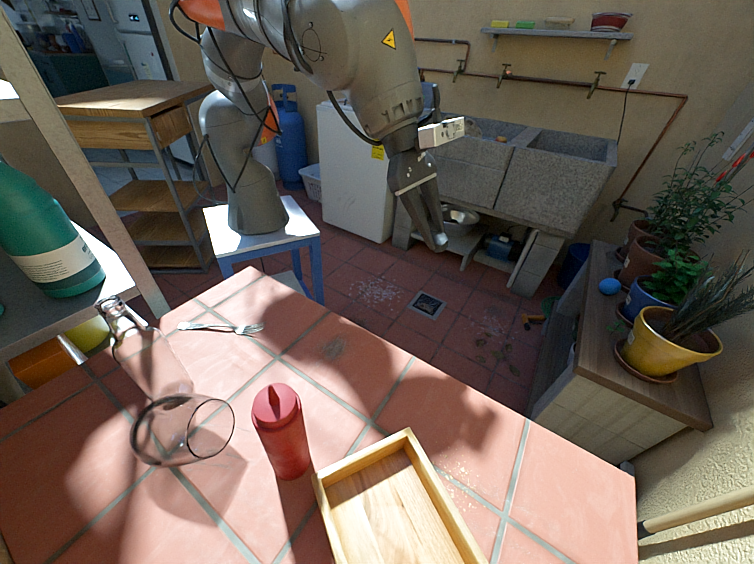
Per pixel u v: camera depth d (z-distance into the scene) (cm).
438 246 48.6
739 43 133.7
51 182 209.0
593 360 85.6
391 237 248.6
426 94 209.1
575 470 44.1
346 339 61.1
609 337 92.9
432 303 187.3
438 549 35.5
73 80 437.8
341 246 234.1
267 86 296.5
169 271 195.6
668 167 167.0
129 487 39.8
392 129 42.0
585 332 94.1
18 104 40.1
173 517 37.6
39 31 479.3
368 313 178.4
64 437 44.1
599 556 36.7
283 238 108.2
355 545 35.3
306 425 47.2
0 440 43.4
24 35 471.7
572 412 96.3
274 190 108.6
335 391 52.0
